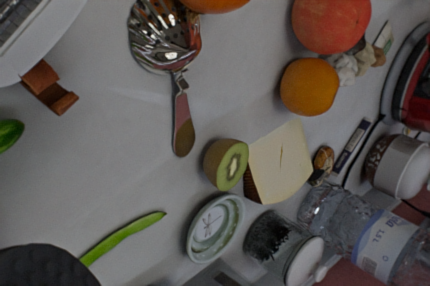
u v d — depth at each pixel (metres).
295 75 0.469
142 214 0.427
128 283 0.457
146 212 0.430
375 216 0.635
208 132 0.449
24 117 0.296
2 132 0.270
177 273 0.518
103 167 0.366
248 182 0.530
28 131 0.303
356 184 0.858
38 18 0.198
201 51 0.362
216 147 0.431
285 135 0.556
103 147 0.357
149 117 0.380
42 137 0.312
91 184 0.364
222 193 0.517
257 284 0.682
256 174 0.523
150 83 0.365
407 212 0.889
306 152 0.587
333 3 0.413
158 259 0.478
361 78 0.667
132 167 0.391
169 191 0.443
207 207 0.467
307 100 0.466
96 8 0.301
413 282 0.723
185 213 0.479
